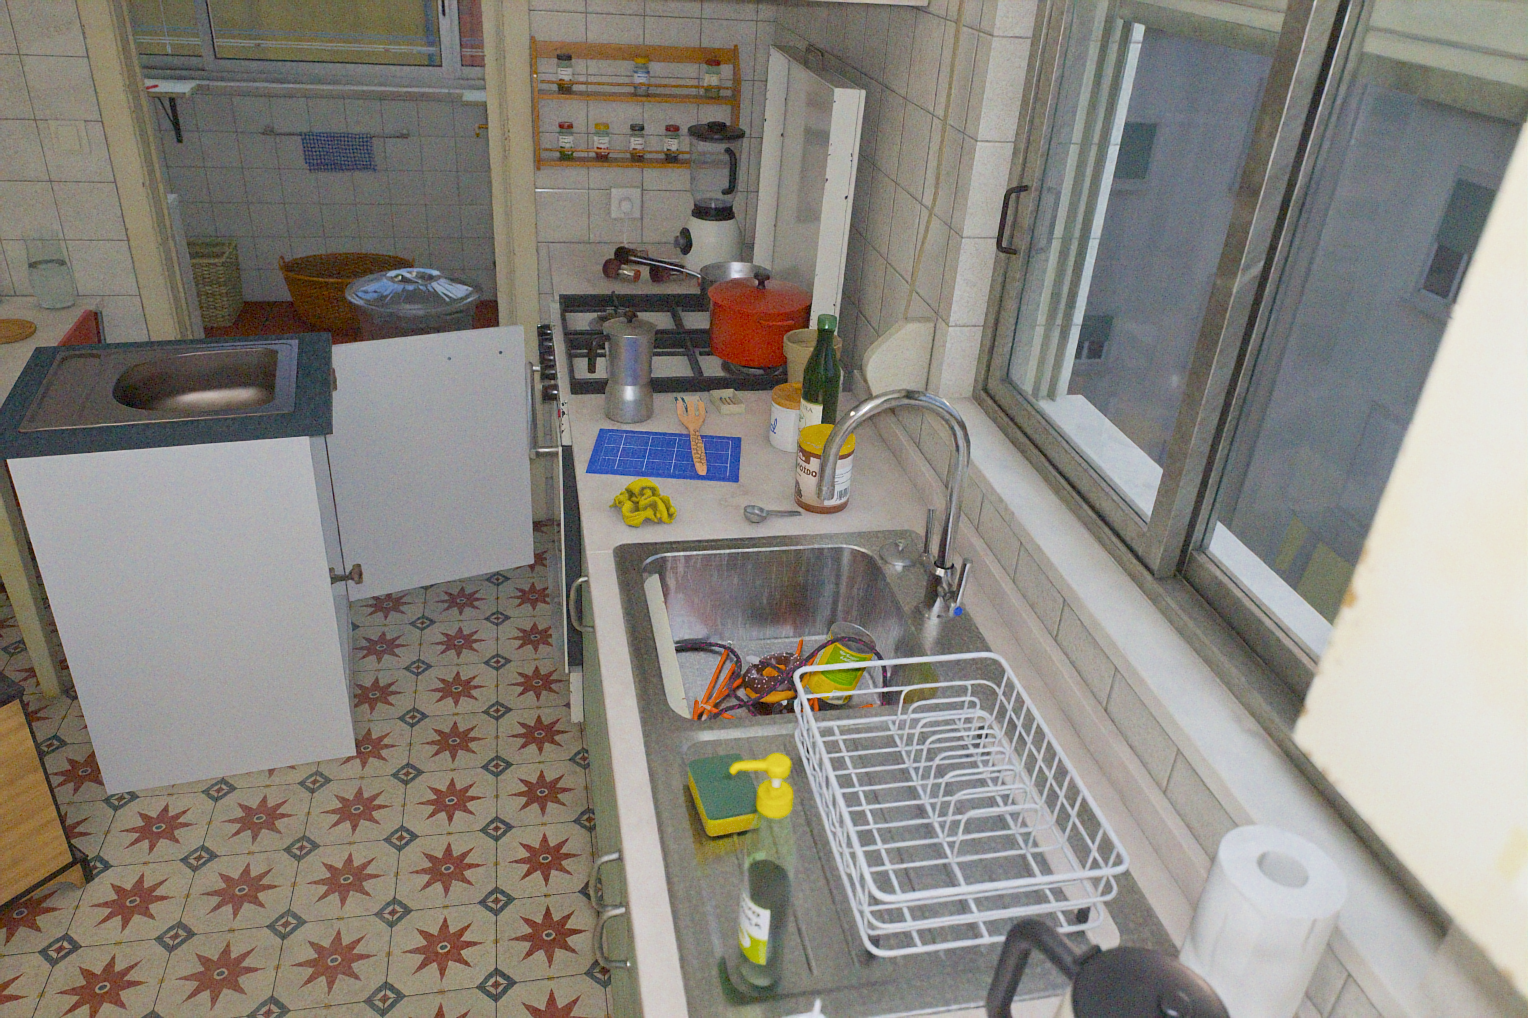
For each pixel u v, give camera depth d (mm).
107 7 2674
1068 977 885
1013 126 1729
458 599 3186
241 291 5052
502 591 3235
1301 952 934
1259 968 949
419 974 2112
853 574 1834
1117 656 1332
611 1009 2073
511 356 2835
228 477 2197
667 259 3084
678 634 1828
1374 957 951
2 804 2035
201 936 2155
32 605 2587
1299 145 1176
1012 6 1639
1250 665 1273
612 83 2924
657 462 2027
